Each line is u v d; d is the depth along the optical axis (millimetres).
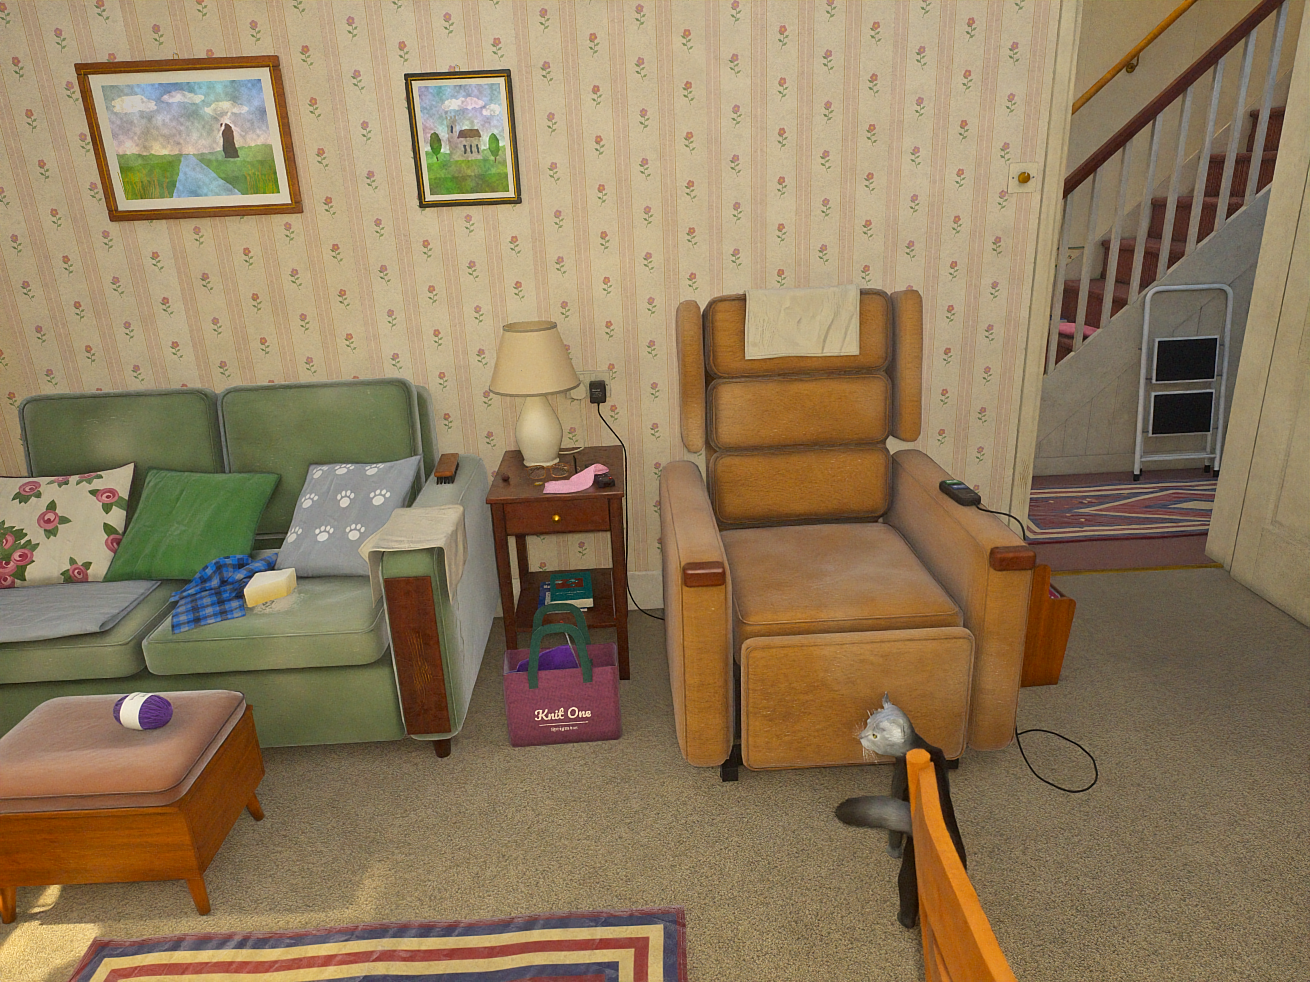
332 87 2519
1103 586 3107
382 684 2220
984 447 2942
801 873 1897
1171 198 3814
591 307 2747
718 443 2460
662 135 2590
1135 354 4032
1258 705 2403
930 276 2750
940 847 799
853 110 2584
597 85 2540
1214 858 1889
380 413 2591
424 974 1686
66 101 2508
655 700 2548
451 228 2656
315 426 2587
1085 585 3120
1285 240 2839
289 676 2205
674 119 2576
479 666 2522
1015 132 2619
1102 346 4015
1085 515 3705
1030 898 1807
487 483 2811
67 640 2126
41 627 2100
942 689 1951
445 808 2143
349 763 2328
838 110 2583
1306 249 2701
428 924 1795
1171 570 3205
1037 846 1943
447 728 2224
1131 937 1707
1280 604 2885
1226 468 3175
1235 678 2531
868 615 1987
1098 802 2068
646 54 2517
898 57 2541
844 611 1991
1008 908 1785
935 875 804
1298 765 2162
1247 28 3585
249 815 2149
